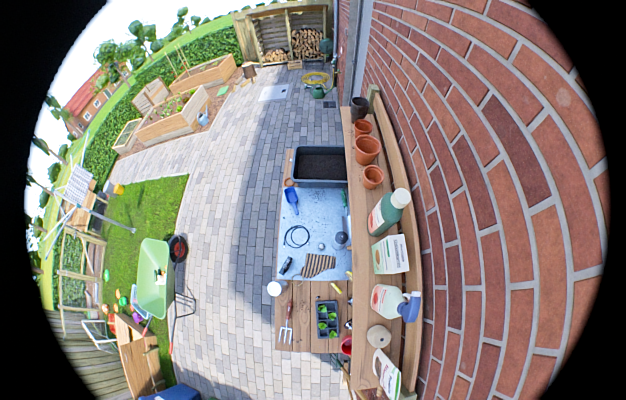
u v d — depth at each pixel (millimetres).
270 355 1417
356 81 1860
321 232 1049
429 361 300
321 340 806
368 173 680
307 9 2300
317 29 2974
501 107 150
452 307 285
